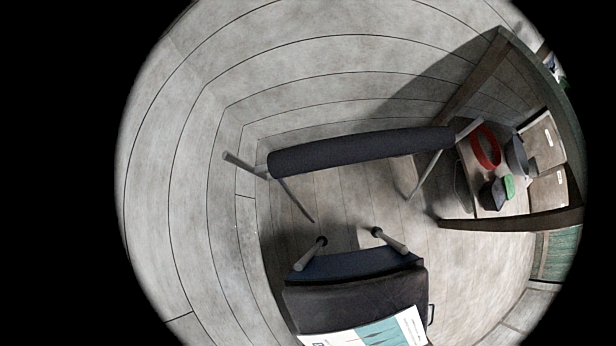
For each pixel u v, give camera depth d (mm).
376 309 185
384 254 352
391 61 278
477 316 407
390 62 281
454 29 133
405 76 332
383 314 181
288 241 624
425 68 293
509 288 426
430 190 712
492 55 136
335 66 282
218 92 217
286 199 680
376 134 236
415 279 203
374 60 275
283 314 331
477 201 430
